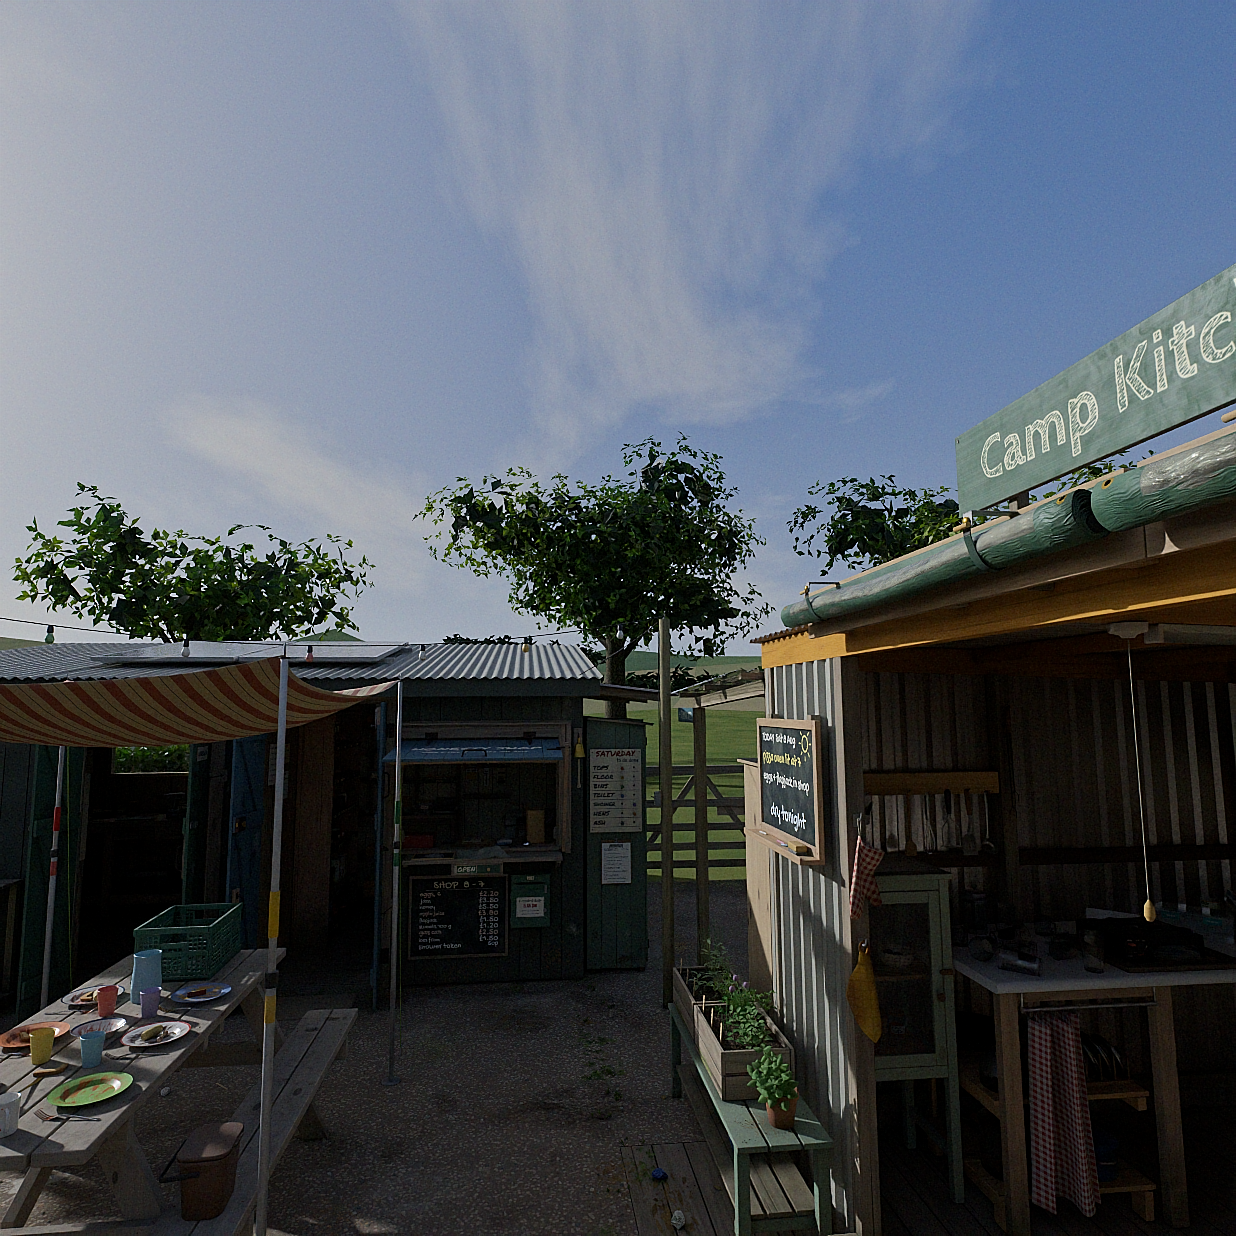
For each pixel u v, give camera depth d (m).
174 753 8.445
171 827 7.209
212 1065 3.543
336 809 6.901
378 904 5.058
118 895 7.111
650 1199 3.076
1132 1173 3.027
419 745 5.360
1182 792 3.888
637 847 5.803
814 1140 2.723
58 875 5.089
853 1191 2.682
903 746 3.775
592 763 5.809
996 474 1.739
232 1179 2.391
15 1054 2.680
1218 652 3.351
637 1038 4.566
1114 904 3.785
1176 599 1.366
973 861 3.687
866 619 2.348
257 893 5.337
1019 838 3.770
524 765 8.170
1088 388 1.456
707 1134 3.248
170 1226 2.258
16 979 5.172
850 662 2.828
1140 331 1.333
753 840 3.985
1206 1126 3.594
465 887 5.529
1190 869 3.847
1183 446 1.199
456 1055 4.356
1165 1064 2.954
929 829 3.752
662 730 5.205
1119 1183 2.964
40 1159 2.100
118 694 2.270
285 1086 3.091
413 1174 3.249
